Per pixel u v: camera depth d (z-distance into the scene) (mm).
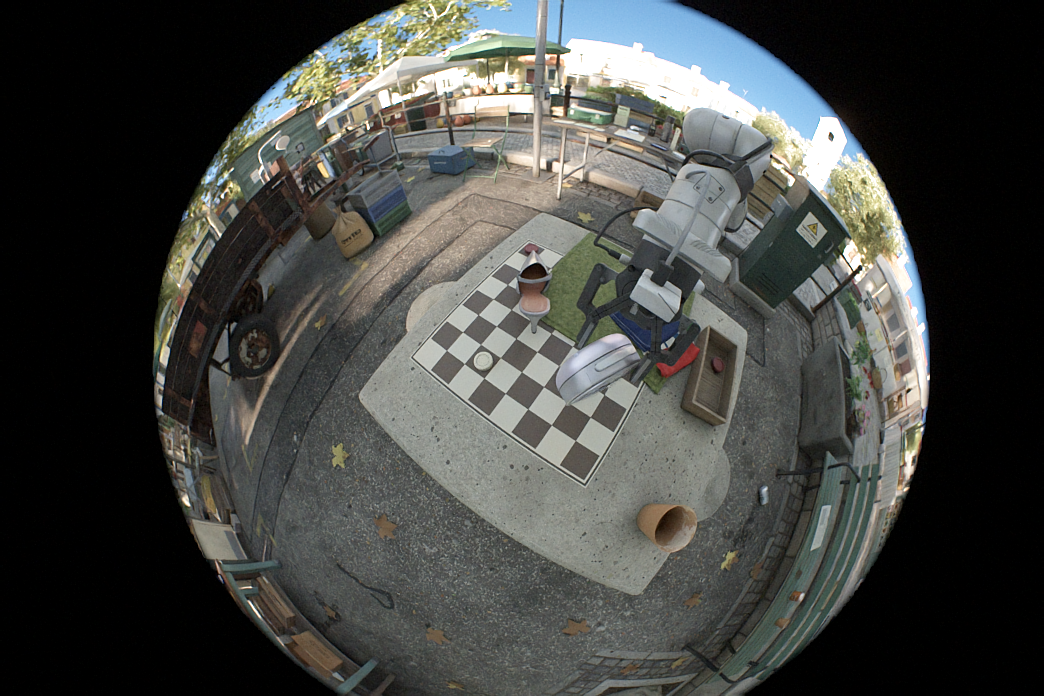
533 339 470
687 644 535
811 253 770
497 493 363
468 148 1902
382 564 788
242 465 783
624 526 343
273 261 1744
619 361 273
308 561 657
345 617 520
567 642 657
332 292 1434
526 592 805
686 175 149
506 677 493
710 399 427
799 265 916
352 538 820
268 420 1001
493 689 410
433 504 961
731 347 449
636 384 441
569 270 536
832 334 1132
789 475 976
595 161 2085
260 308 1365
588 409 422
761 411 1165
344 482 945
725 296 1511
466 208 1780
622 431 408
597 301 505
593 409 422
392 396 417
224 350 1189
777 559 717
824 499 498
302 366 1188
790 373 1281
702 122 110
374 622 575
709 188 142
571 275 530
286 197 608
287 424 1019
